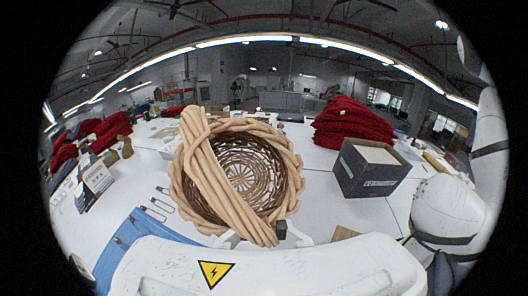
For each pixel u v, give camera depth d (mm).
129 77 5352
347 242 73
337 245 72
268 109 5719
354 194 503
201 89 3626
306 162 760
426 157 872
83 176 222
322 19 559
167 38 2458
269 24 2622
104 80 3175
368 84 10906
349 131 871
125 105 6049
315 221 431
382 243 62
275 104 5926
